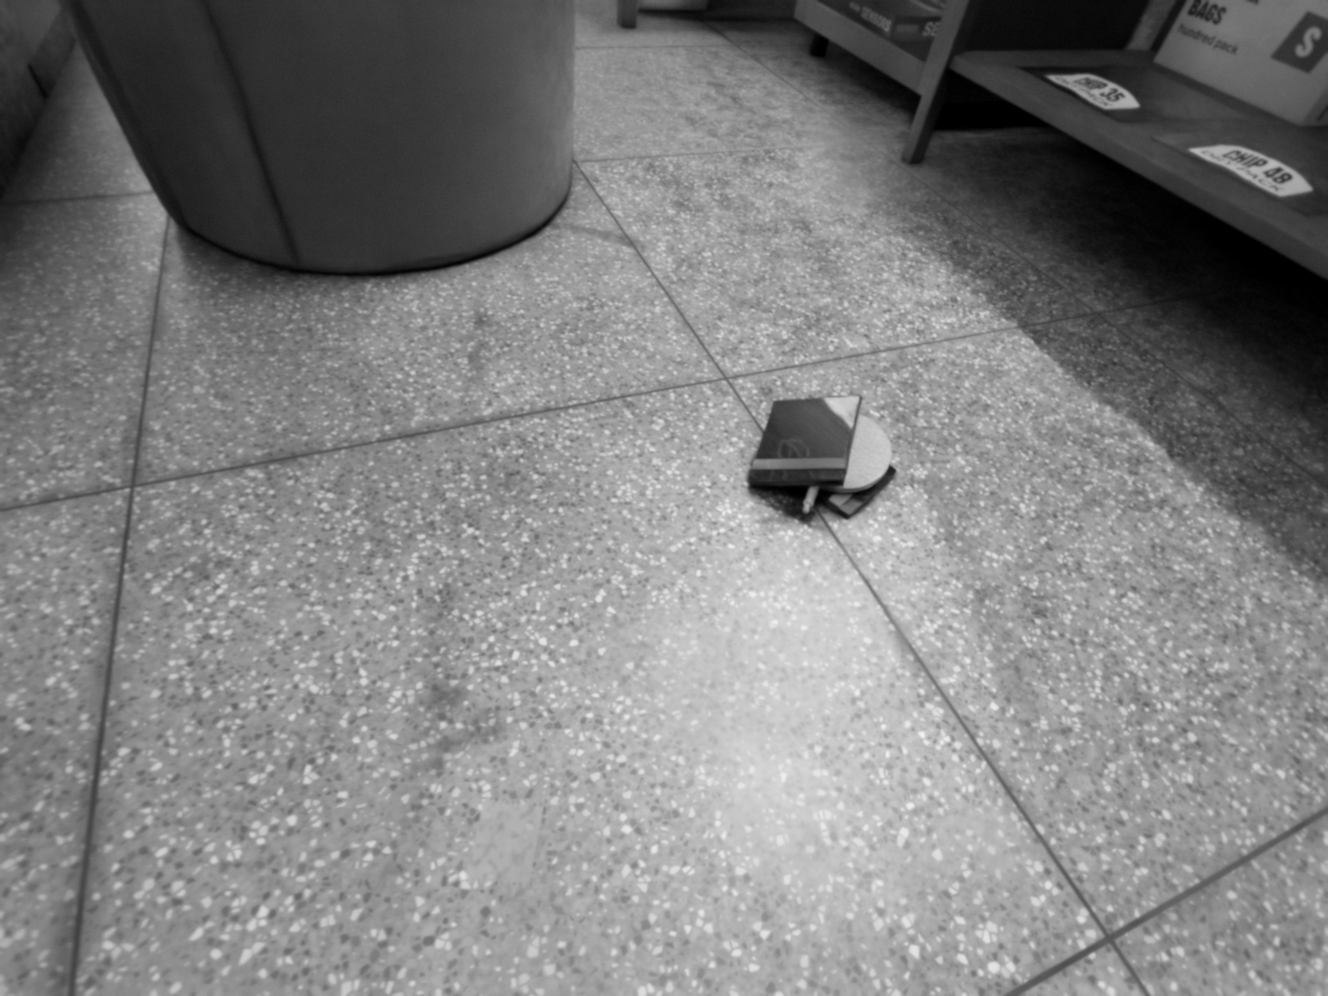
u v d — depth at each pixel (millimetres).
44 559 545
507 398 722
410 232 819
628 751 486
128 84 719
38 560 543
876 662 552
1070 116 960
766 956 409
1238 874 464
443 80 715
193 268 830
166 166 790
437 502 621
